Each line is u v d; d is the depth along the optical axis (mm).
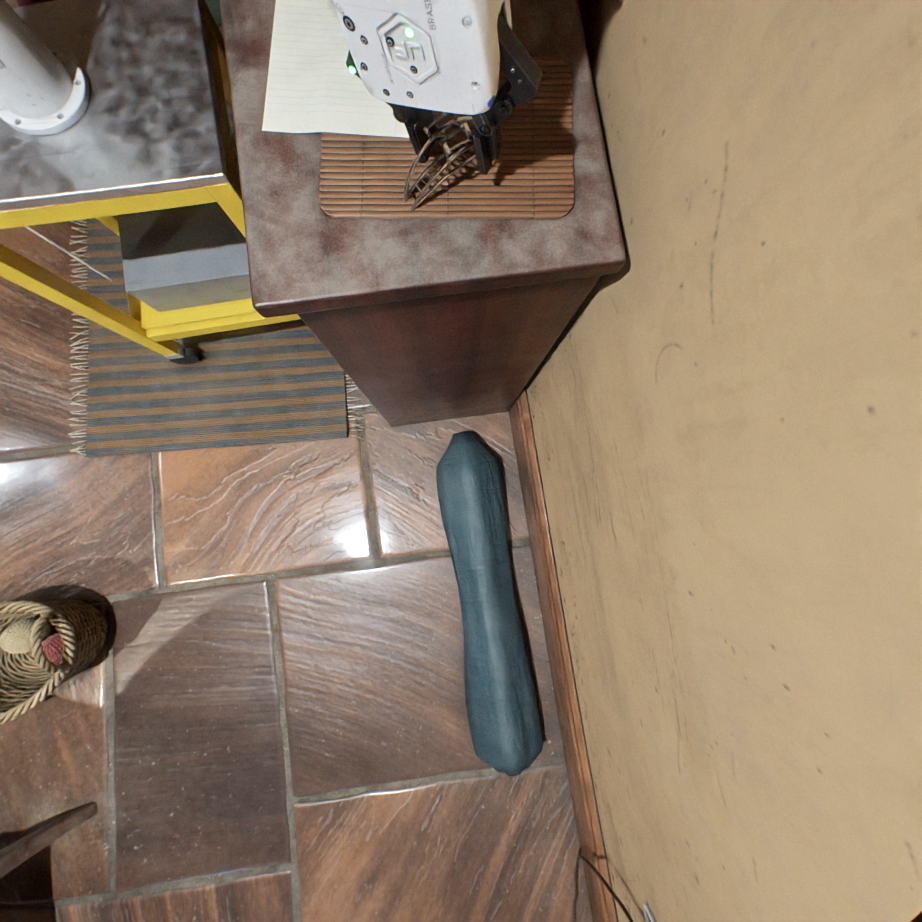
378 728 1092
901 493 209
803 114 233
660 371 407
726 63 281
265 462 1174
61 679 981
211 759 1085
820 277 234
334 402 1187
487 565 1053
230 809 1072
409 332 539
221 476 1169
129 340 1208
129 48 600
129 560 1143
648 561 490
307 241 394
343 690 1103
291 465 1173
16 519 1158
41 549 1148
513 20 420
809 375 248
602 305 516
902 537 212
